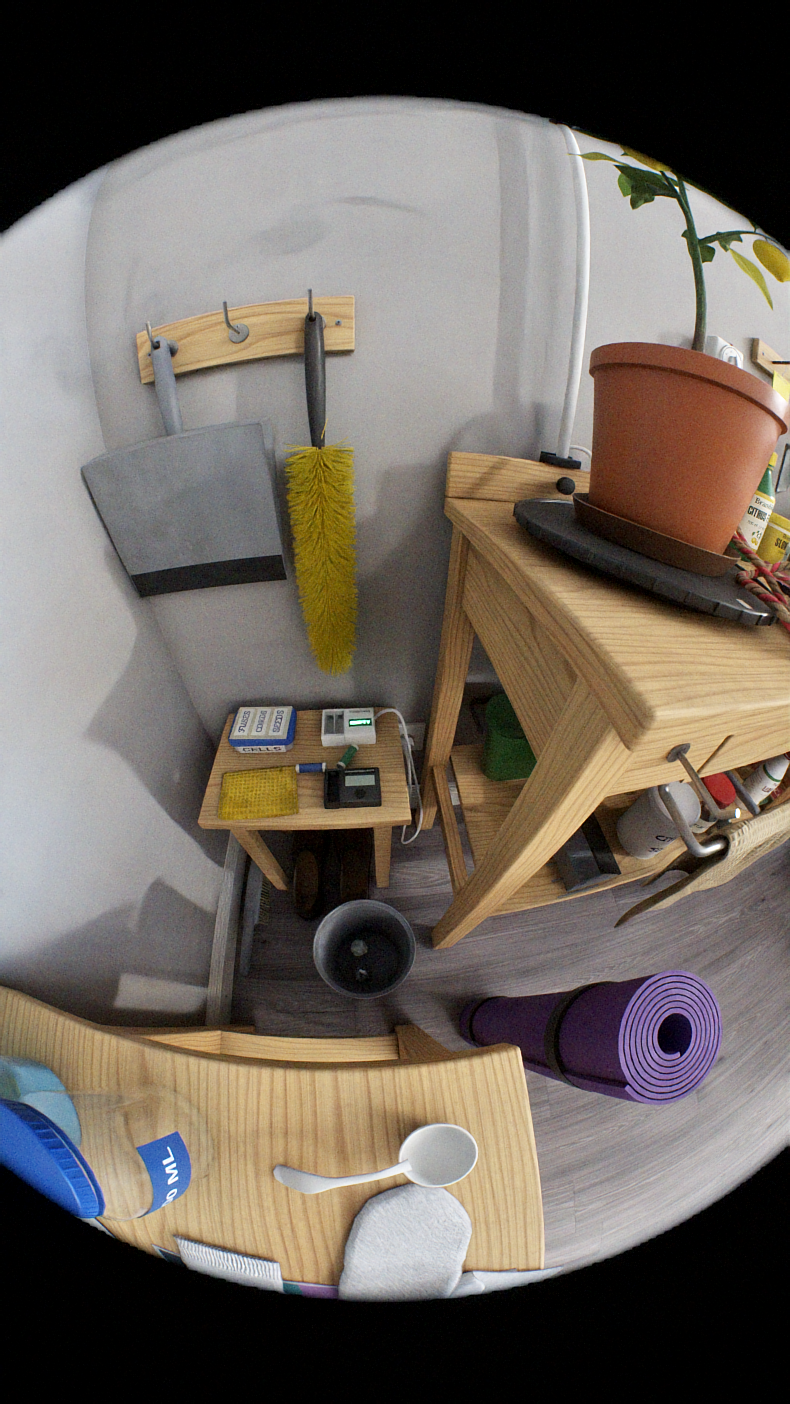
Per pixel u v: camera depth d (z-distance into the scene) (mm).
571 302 240
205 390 306
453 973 636
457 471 377
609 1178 203
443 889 789
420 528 467
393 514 450
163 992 381
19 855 214
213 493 354
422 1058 160
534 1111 384
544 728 253
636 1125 295
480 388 334
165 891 468
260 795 512
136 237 128
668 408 141
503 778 646
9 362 127
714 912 639
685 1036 135
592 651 159
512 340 287
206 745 708
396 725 631
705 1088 298
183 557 417
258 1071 137
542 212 147
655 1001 159
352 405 346
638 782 232
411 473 412
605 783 199
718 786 462
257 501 372
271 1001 579
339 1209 67
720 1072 313
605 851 529
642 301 216
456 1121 116
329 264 216
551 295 238
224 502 366
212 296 223
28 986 168
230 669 609
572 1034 198
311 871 803
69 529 294
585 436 370
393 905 761
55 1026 122
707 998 147
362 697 681
